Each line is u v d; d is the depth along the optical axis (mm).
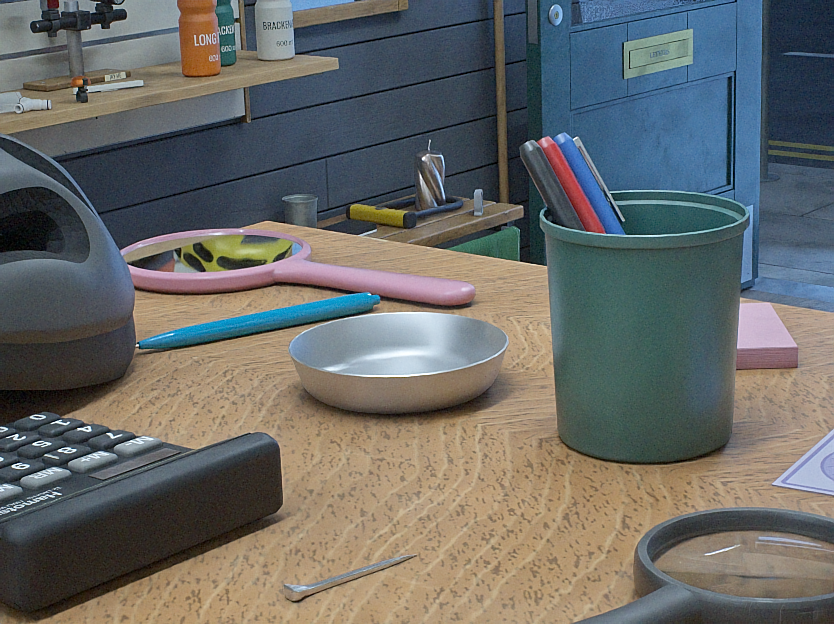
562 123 4270
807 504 677
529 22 4170
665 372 709
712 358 716
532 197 4282
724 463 721
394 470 727
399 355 864
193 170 3684
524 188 4568
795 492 689
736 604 565
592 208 753
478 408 797
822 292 4955
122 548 624
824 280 5090
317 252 1084
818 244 5491
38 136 3345
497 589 614
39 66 3323
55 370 798
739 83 4821
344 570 634
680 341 706
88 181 3476
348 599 611
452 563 636
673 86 4599
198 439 771
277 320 924
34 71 3316
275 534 667
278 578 629
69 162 3434
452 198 4084
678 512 674
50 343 794
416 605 604
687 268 698
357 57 4014
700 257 699
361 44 4018
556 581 619
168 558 649
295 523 677
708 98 4742
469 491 702
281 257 1033
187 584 627
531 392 816
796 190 6237
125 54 3476
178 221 3672
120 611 608
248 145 3794
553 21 4178
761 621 564
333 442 761
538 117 4215
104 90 3220
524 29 4470
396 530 667
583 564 631
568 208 736
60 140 3386
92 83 3322
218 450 659
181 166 3657
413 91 4180
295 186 3922
